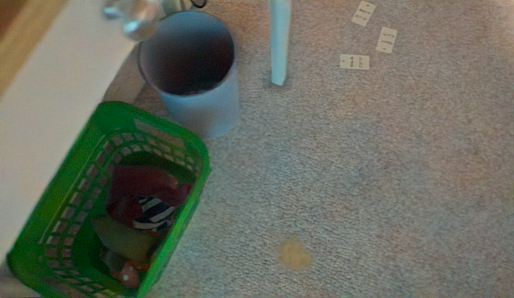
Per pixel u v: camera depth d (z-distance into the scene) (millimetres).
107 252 888
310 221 923
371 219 921
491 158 959
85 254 901
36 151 279
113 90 922
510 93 1009
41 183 298
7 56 200
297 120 999
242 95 1023
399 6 1094
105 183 960
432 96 1011
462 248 897
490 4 1092
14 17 198
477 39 1059
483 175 947
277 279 886
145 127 1002
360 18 1083
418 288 874
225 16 1096
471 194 934
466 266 885
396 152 968
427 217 920
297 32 1076
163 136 993
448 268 885
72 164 793
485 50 1048
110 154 889
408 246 901
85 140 802
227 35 811
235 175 959
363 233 912
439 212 923
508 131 979
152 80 832
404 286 876
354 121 995
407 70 1034
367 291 874
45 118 275
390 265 890
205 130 928
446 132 981
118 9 285
